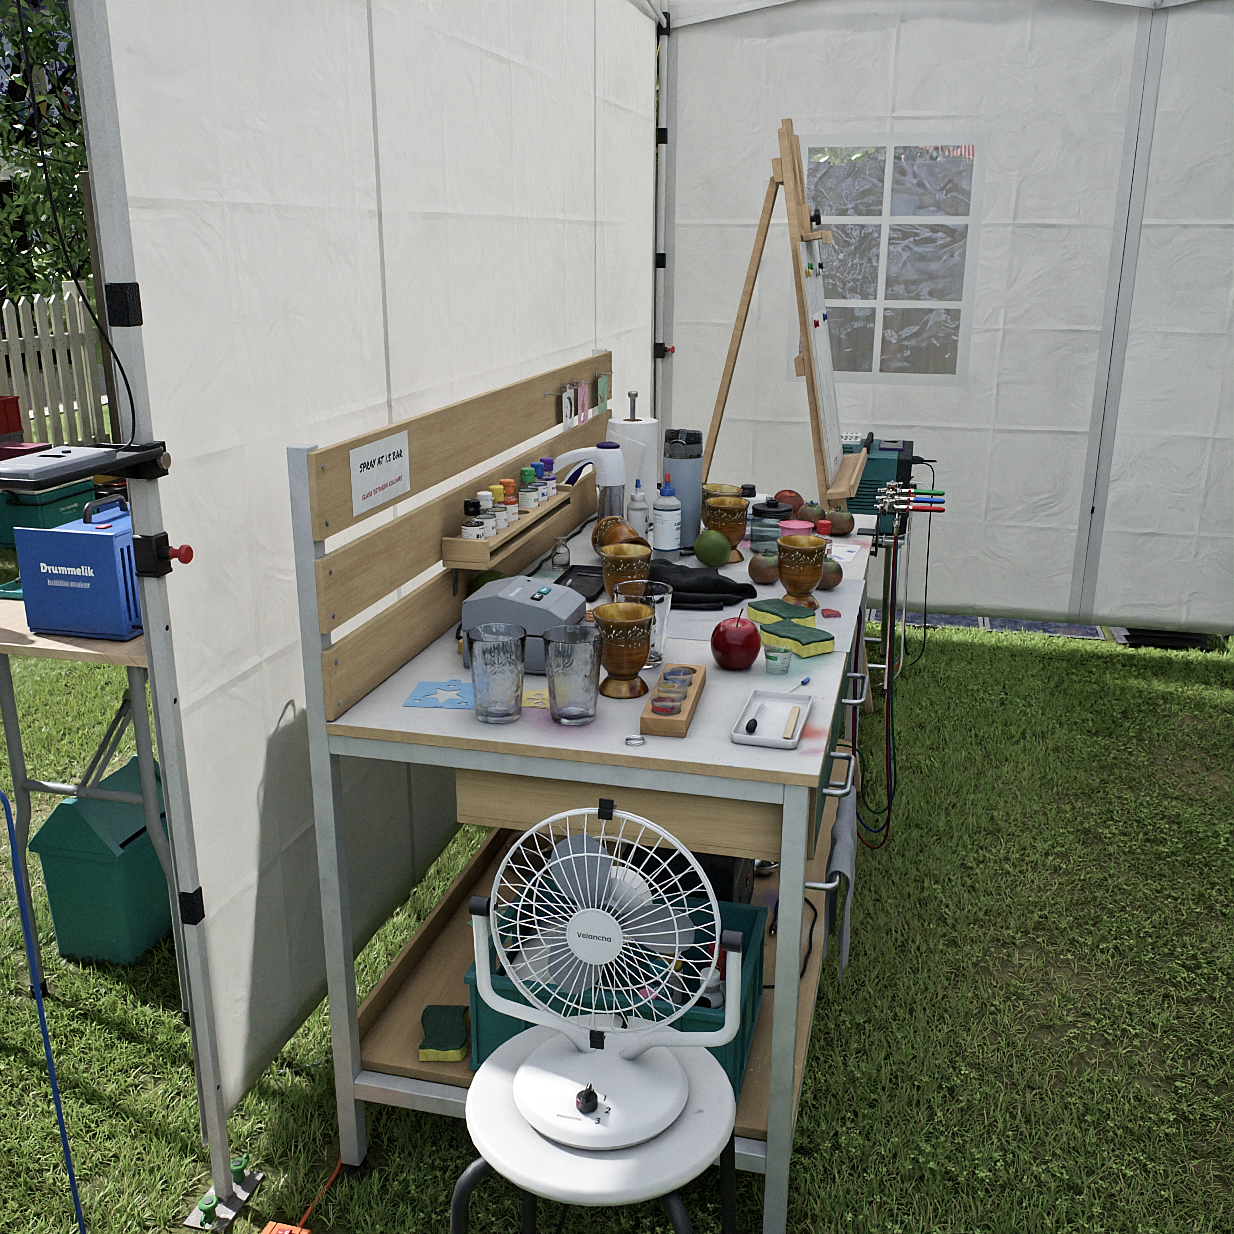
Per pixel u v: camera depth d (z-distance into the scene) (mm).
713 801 1568
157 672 1573
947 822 3023
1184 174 3776
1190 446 3996
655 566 2232
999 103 3847
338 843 1706
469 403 2032
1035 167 3874
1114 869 2791
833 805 2662
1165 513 4074
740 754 1541
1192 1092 2070
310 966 2092
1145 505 4083
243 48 1684
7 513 5516
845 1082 2066
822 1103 2025
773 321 4209
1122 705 3747
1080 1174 1883
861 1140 1930
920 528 4287
